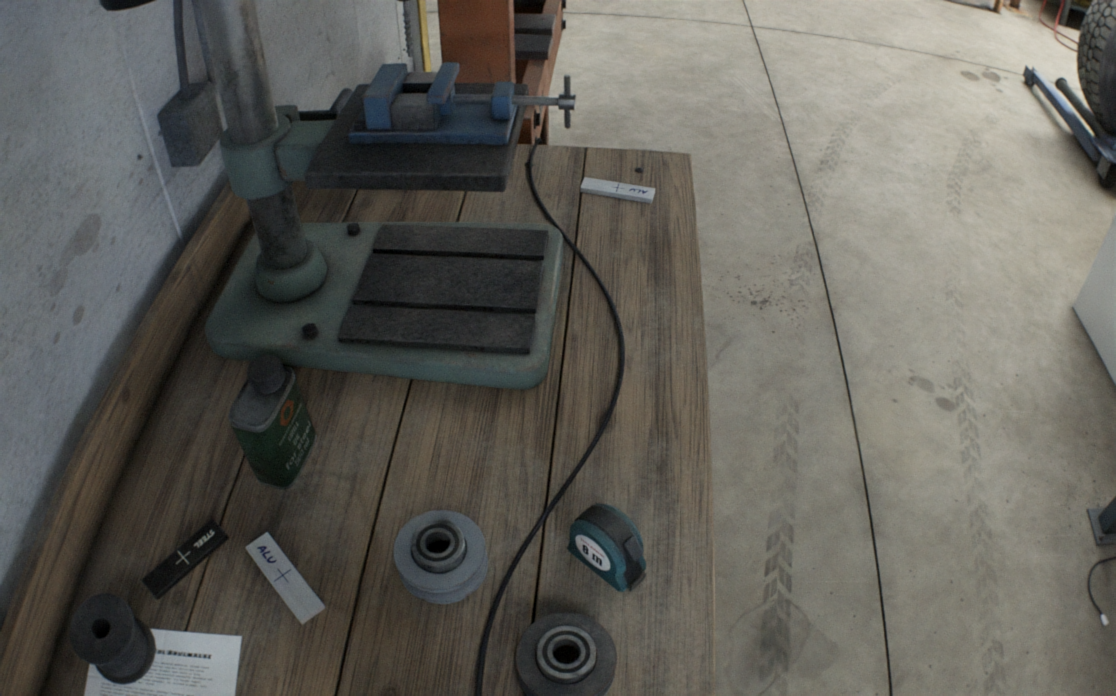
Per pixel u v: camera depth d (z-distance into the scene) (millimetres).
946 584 1689
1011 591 1659
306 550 774
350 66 1689
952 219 2689
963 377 2146
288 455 803
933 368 2171
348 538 786
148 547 765
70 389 795
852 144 3018
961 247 2573
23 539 695
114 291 880
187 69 986
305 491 824
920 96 3385
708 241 2549
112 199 852
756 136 3022
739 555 1772
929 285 2425
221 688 661
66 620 692
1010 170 2972
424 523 751
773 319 2303
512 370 900
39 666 630
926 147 3045
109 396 807
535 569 767
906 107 3290
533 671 660
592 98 3207
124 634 635
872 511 1843
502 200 1179
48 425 751
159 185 963
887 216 2680
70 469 734
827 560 1754
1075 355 2211
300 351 923
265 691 664
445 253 1033
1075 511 1804
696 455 861
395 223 1085
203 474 835
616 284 1050
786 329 2275
